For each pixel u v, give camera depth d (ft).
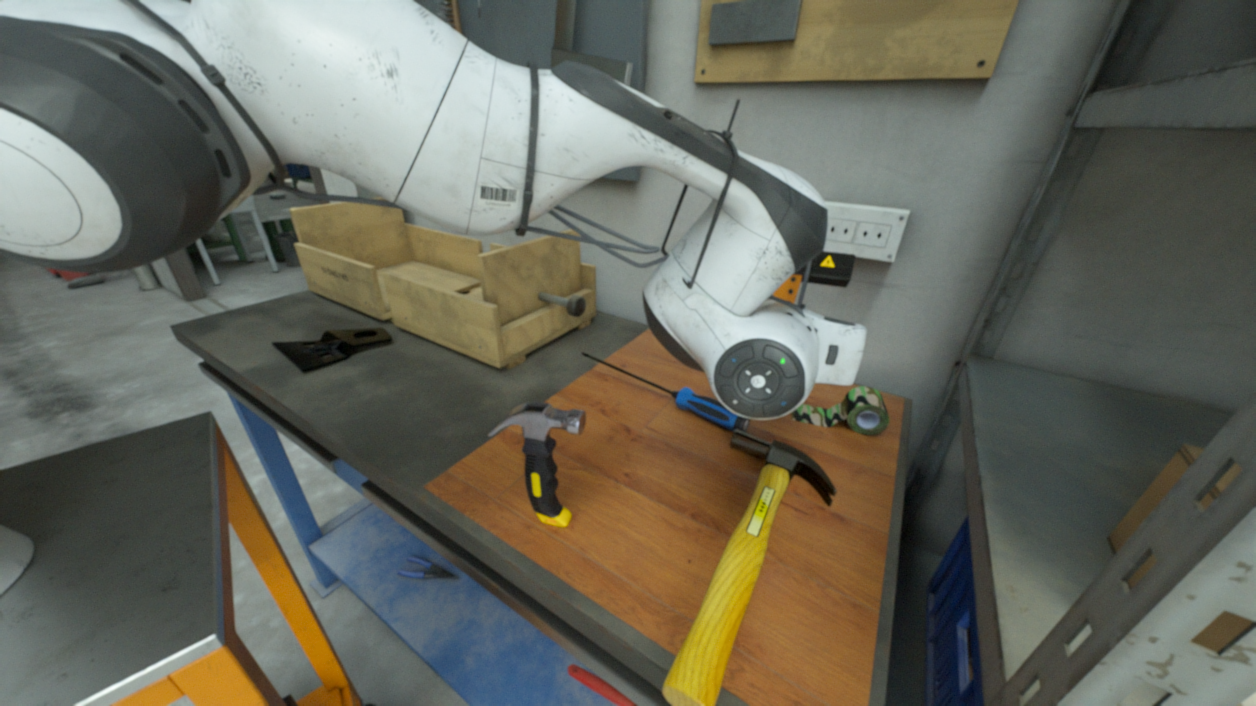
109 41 0.575
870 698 1.115
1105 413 1.693
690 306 1.218
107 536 1.382
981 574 1.132
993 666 0.928
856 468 1.856
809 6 1.986
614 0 2.354
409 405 2.185
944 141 1.949
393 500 1.852
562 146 0.870
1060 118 1.735
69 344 8.374
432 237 3.761
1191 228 1.662
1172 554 0.564
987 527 1.196
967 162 1.934
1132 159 1.675
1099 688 0.641
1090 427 1.611
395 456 1.858
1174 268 1.725
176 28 0.664
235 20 0.647
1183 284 1.728
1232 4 1.433
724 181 1.034
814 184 2.292
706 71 2.321
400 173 0.808
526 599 1.486
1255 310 1.655
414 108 0.748
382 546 3.933
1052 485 1.343
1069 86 1.690
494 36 2.846
